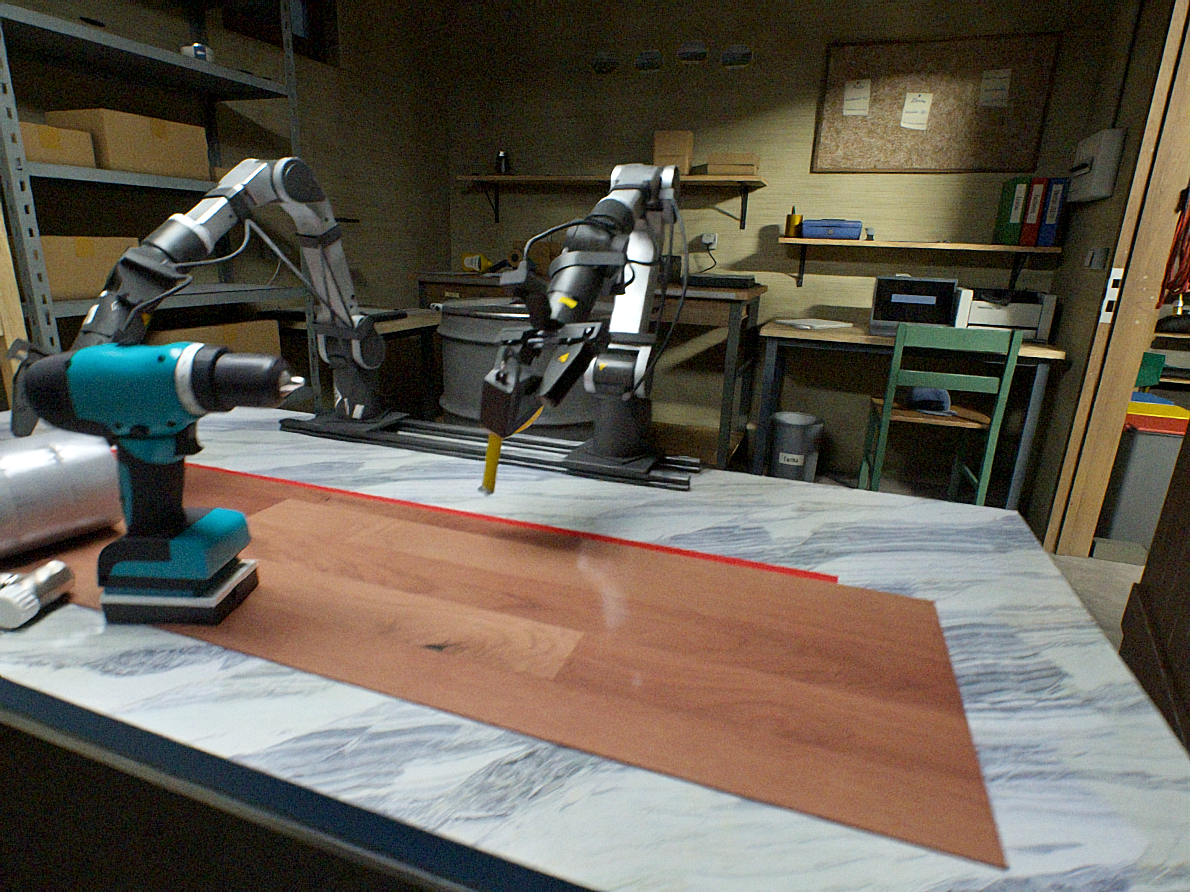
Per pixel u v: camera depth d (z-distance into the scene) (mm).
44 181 1858
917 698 516
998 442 3037
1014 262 2891
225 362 535
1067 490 2446
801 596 664
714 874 367
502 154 3396
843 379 3271
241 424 1201
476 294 3114
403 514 827
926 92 2836
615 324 989
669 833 392
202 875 1132
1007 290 2823
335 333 1093
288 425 1160
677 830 395
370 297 3237
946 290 2770
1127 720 502
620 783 428
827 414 3341
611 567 710
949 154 2865
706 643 579
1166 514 1524
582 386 1971
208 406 539
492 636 578
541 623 600
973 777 438
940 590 692
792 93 3027
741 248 3279
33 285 1530
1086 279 2452
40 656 531
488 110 3545
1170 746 476
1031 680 547
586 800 414
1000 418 2506
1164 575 1439
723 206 3258
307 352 2898
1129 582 2306
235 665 531
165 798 1284
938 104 2832
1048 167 2767
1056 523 2487
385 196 3240
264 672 524
